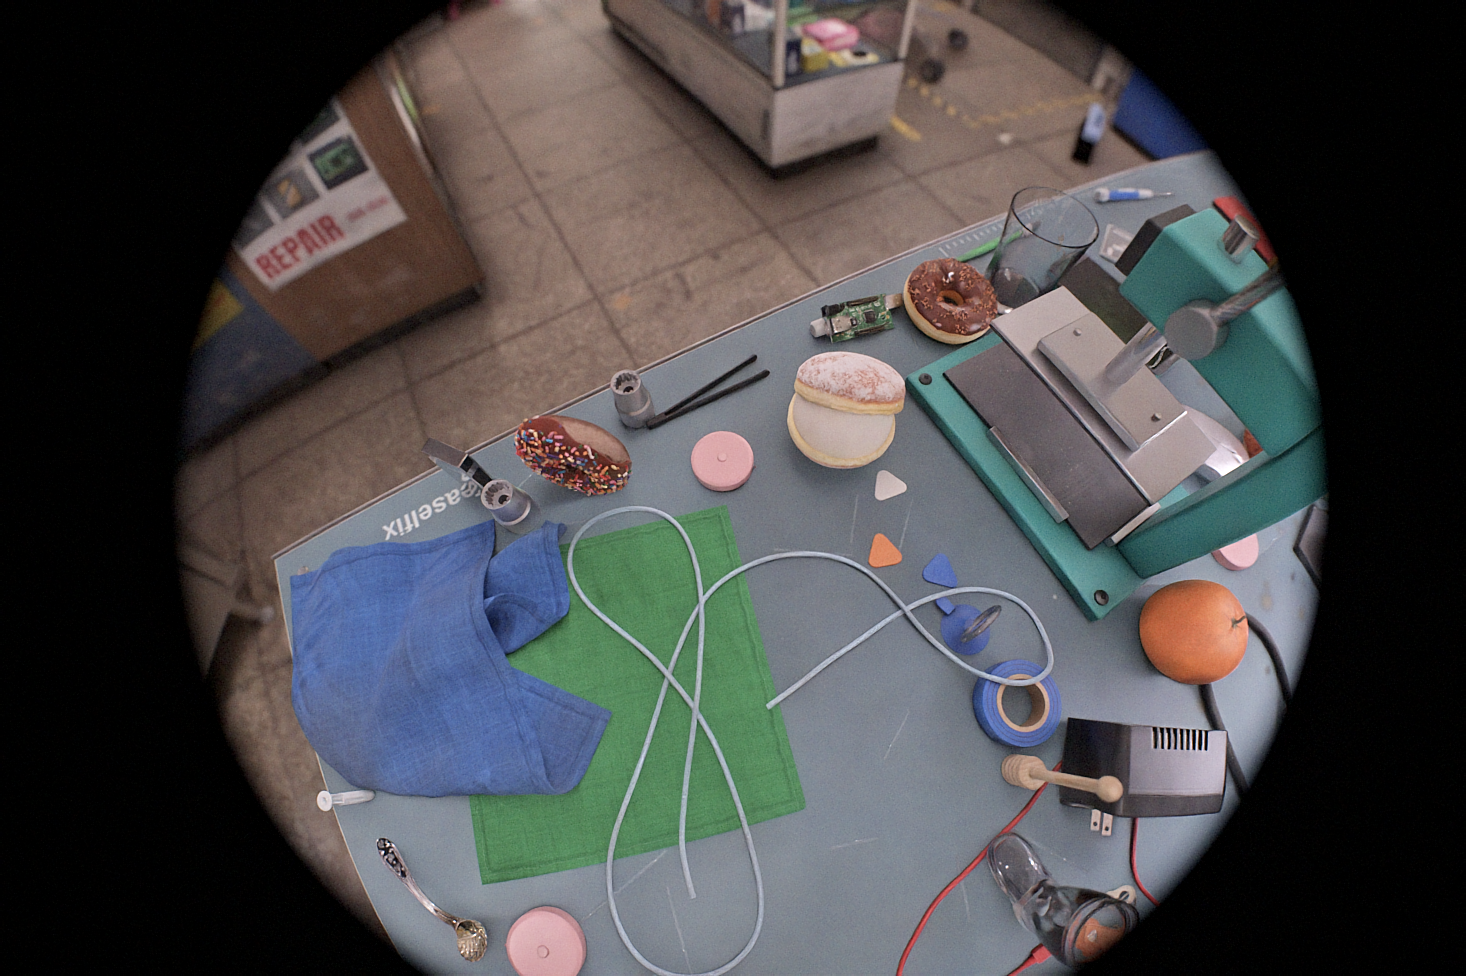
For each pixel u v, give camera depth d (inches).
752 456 15.68
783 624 14.10
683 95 76.08
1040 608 14.22
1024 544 14.99
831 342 17.99
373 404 52.63
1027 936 10.84
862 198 65.15
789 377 17.40
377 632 13.18
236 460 50.08
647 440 16.43
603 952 10.88
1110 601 13.72
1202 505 11.06
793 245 61.40
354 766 11.65
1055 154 70.90
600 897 11.40
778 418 16.75
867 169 67.79
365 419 51.87
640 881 11.57
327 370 53.95
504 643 13.56
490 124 74.30
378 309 51.34
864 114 62.95
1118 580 13.96
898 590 14.47
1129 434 12.03
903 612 14.09
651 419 16.43
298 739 38.84
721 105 67.00
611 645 13.83
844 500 15.58
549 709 13.11
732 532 15.13
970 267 17.82
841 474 15.93
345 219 41.82
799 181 66.54
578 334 55.97
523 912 11.19
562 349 55.15
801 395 14.49
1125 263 10.19
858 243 61.59
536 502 15.58
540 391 52.96
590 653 13.75
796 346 17.92
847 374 13.66
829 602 14.34
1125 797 9.88
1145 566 13.52
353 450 50.35
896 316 18.48
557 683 13.43
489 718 12.92
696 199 65.03
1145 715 12.94
